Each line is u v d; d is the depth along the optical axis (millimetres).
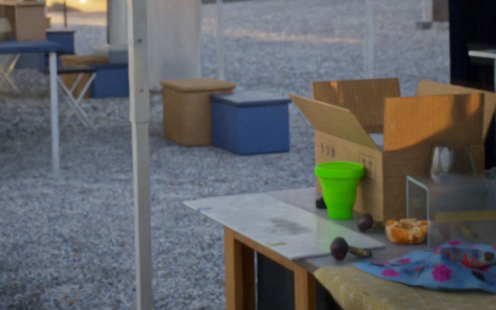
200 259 4203
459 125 1940
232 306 2109
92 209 5130
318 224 1900
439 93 2165
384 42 15985
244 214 1992
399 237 1766
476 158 1956
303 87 10087
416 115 1914
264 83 10626
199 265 4124
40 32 6391
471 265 1576
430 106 1919
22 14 6353
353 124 1929
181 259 4210
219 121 6794
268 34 18230
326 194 1960
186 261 4178
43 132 7604
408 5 25492
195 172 6011
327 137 2142
